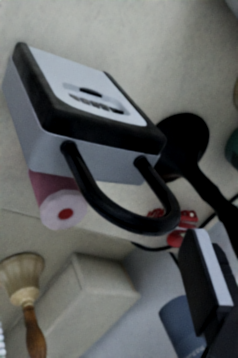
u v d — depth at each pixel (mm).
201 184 324
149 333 577
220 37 307
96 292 507
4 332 635
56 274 573
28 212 352
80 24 251
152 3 262
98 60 275
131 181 219
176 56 302
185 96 336
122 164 205
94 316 552
